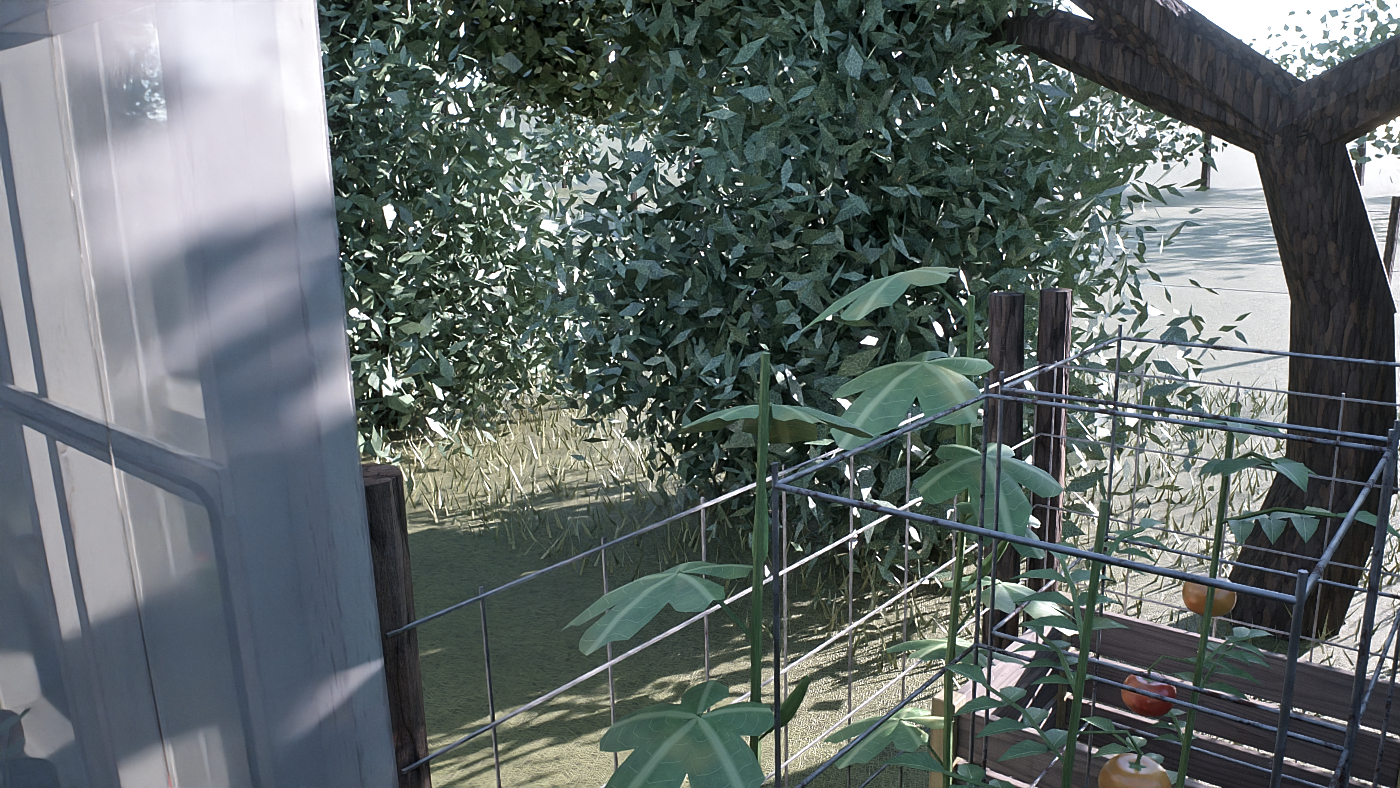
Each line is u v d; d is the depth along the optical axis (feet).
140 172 21.773
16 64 4.207
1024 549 4.666
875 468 14.184
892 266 12.976
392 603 3.709
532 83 24.616
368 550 3.617
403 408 19.563
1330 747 3.255
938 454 4.799
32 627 13.524
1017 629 8.578
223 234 3.236
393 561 3.685
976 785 3.331
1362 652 3.144
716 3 15.141
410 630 3.814
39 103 4.296
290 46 3.038
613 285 16.637
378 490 3.604
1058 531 8.397
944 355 4.806
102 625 4.773
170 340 21.476
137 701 4.940
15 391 4.666
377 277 19.947
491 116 20.196
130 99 21.977
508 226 21.212
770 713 3.643
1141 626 7.579
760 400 3.566
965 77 16.751
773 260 15.347
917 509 12.570
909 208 14.764
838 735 5.656
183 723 11.107
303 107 3.096
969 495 4.505
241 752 10.538
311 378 3.239
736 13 15.703
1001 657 5.412
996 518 4.041
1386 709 4.415
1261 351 4.494
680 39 18.221
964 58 14.350
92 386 4.615
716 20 15.763
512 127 19.650
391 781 3.659
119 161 21.986
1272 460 3.683
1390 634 3.974
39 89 4.288
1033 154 14.861
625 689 11.698
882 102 12.995
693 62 15.549
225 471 3.340
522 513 17.032
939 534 13.971
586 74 24.792
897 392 4.508
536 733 10.829
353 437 3.376
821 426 11.652
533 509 17.515
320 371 3.255
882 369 4.757
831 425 4.064
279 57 3.019
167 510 18.199
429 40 19.732
